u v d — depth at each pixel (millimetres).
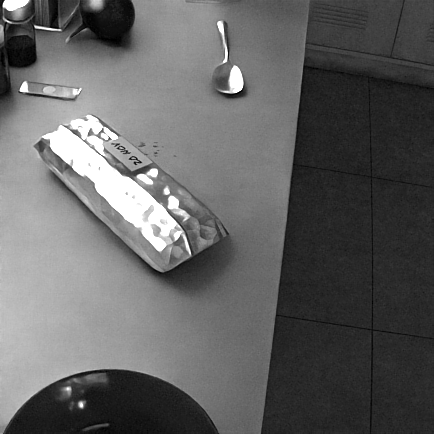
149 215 669
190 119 861
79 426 532
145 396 528
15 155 790
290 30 1039
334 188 2192
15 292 652
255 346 632
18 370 592
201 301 664
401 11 2472
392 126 2454
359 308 1860
